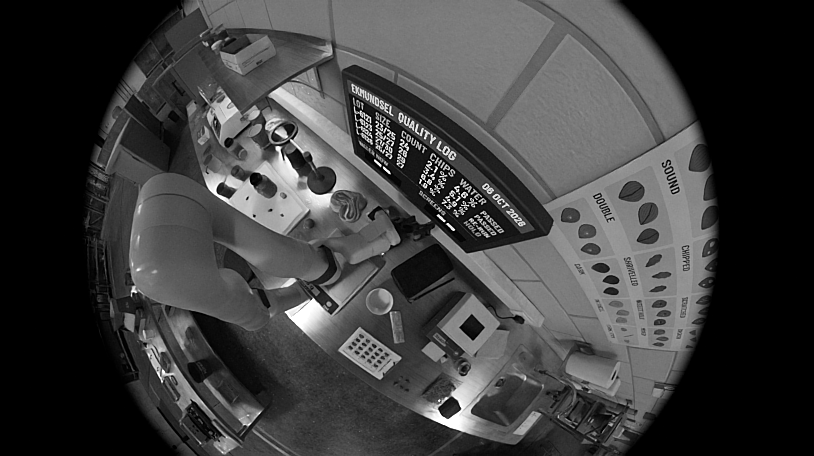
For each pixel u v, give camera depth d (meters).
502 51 0.135
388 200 0.803
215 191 0.704
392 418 1.283
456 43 0.163
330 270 0.345
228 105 0.671
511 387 0.814
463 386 0.655
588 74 0.080
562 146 0.176
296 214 0.720
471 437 1.253
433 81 0.246
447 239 0.600
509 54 0.133
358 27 0.209
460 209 0.346
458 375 0.667
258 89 0.256
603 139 0.118
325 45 0.279
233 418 0.900
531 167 0.246
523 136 0.216
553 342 0.665
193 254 0.079
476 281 0.771
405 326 0.698
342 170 0.809
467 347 0.572
